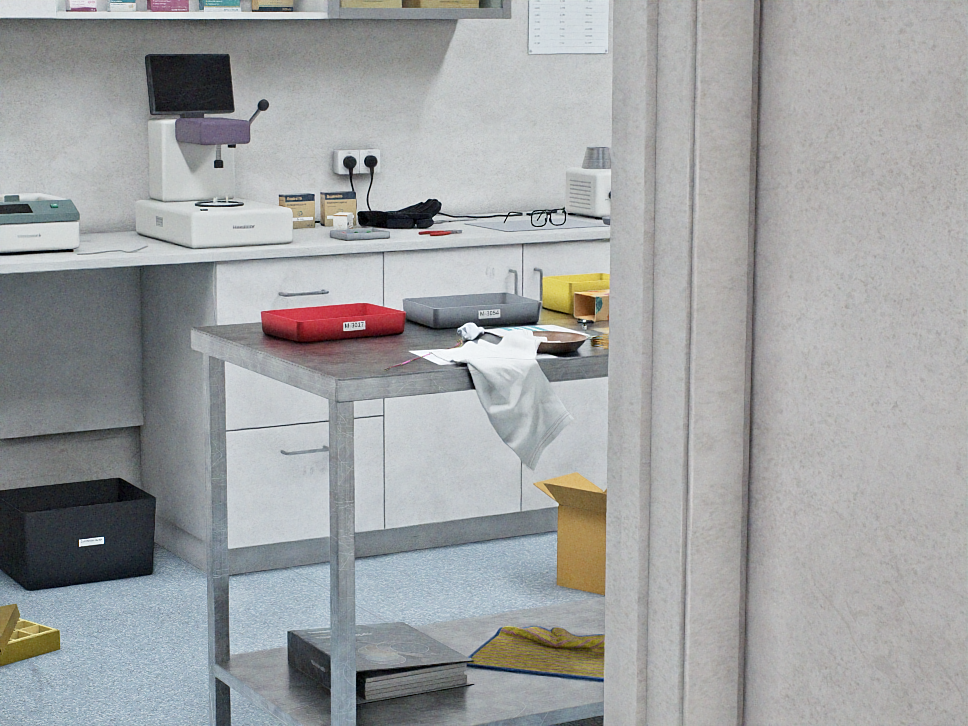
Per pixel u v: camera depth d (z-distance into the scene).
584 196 6.581
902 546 1.694
